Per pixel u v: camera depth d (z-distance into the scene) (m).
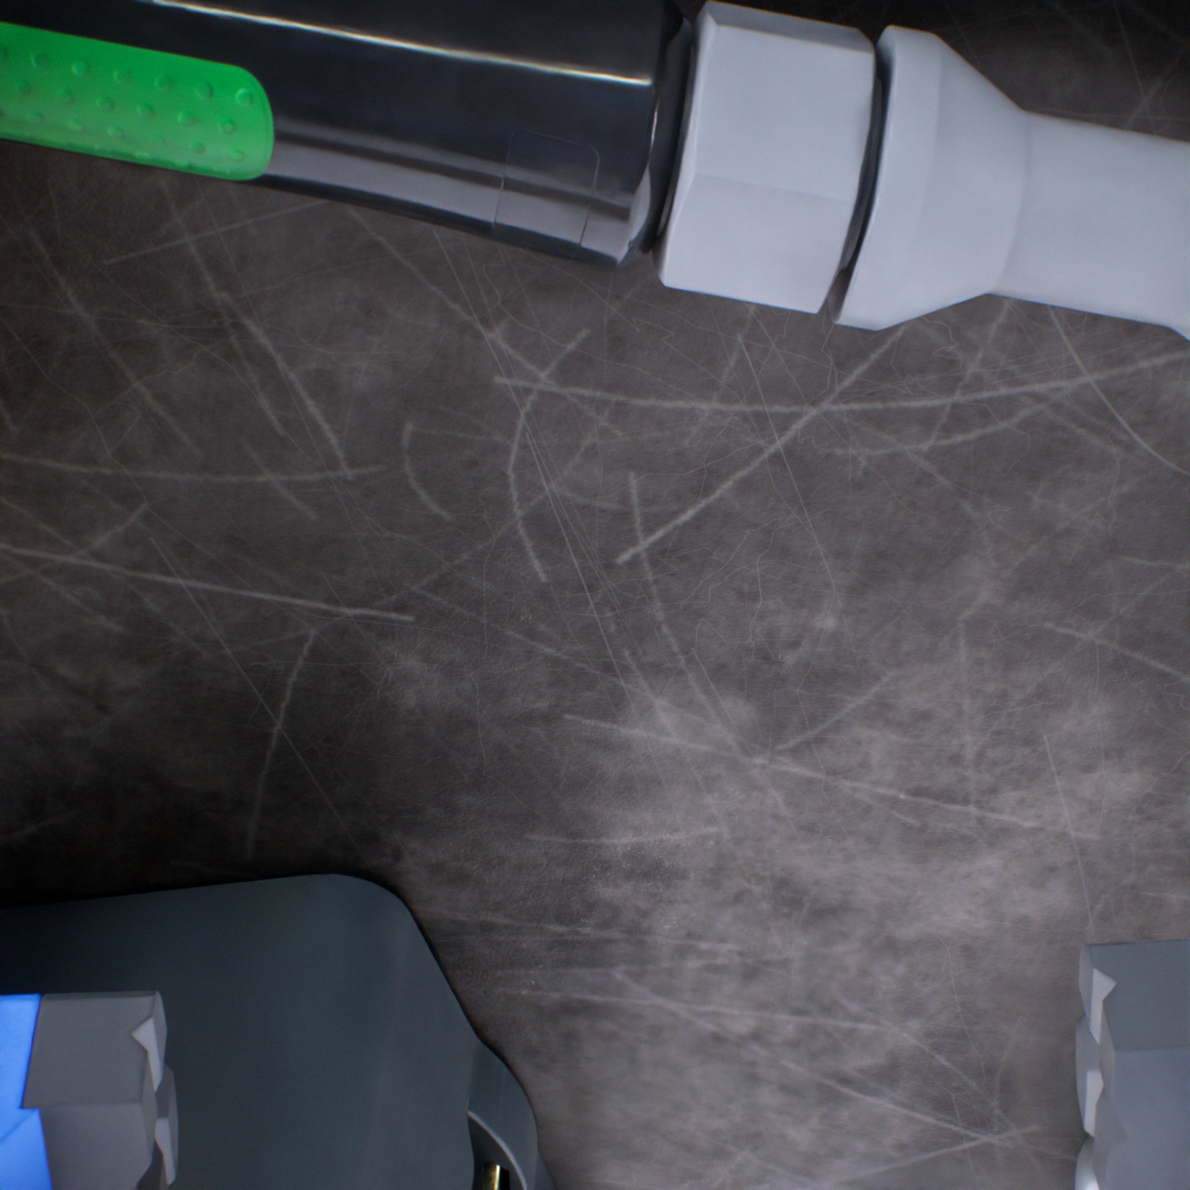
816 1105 0.685
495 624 0.573
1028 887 0.622
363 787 0.610
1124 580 0.555
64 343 0.526
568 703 0.588
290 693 0.591
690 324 0.515
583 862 0.624
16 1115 0.266
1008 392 0.522
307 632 0.577
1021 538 0.548
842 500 0.544
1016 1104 0.680
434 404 0.532
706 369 0.522
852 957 0.643
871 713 0.585
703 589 0.563
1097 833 0.608
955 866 0.619
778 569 0.558
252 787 0.612
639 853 0.621
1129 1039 0.271
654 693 0.585
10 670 0.590
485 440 0.538
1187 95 0.474
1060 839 0.610
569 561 0.559
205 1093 0.607
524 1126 0.683
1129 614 0.561
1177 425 0.526
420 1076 0.635
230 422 0.538
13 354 0.529
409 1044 0.630
